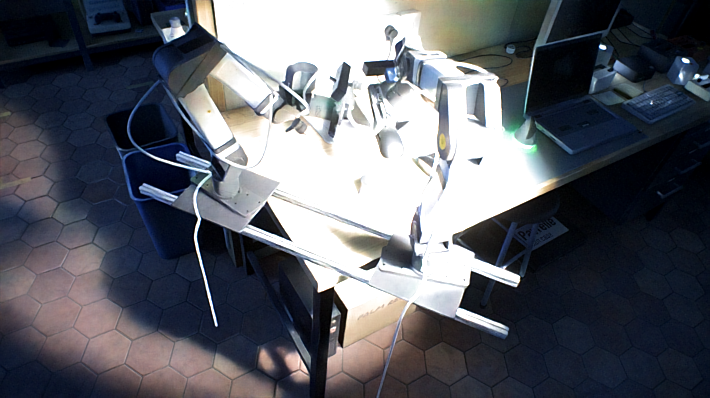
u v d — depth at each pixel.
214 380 1.684
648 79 1.834
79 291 1.893
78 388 1.625
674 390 1.784
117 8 3.184
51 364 1.676
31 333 1.751
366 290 1.669
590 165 1.426
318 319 1.240
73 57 3.124
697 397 1.770
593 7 1.812
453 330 1.900
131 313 1.844
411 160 1.378
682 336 1.956
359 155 1.376
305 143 1.396
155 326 1.813
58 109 2.722
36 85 2.869
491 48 1.918
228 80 0.961
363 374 1.742
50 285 1.902
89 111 2.725
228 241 1.952
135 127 2.175
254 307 1.906
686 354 1.899
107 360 1.704
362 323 1.745
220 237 2.145
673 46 1.913
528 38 2.012
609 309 2.027
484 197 1.287
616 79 1.819
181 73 0.869
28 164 2.381
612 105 1.681
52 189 2.273
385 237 1.155
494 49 1.914
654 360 1.869
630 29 2.110
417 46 1.012
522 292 2.057
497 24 1.869
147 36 3.062
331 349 1.735
